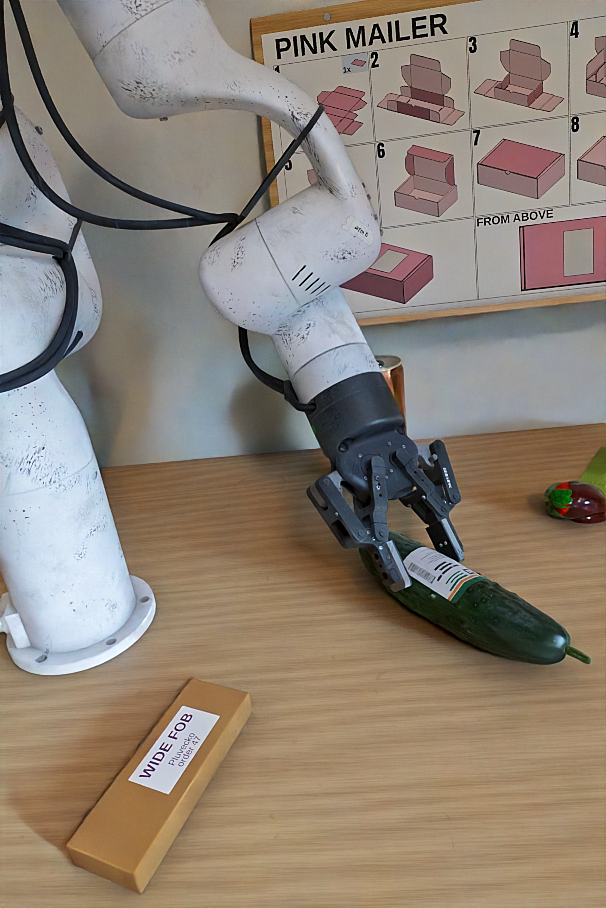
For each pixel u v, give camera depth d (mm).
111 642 513
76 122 704
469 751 386
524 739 389
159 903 326
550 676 433
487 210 671
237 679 466
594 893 306
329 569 580
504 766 374
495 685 431
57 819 378
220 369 819
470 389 813
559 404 815
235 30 659
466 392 815
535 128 650
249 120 694
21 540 458
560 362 792
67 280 459
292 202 456
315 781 380
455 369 803
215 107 423
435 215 677
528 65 637
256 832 355
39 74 388
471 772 373
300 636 501
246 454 870
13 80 689
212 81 394
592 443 750
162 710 447
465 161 662
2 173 418
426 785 369
